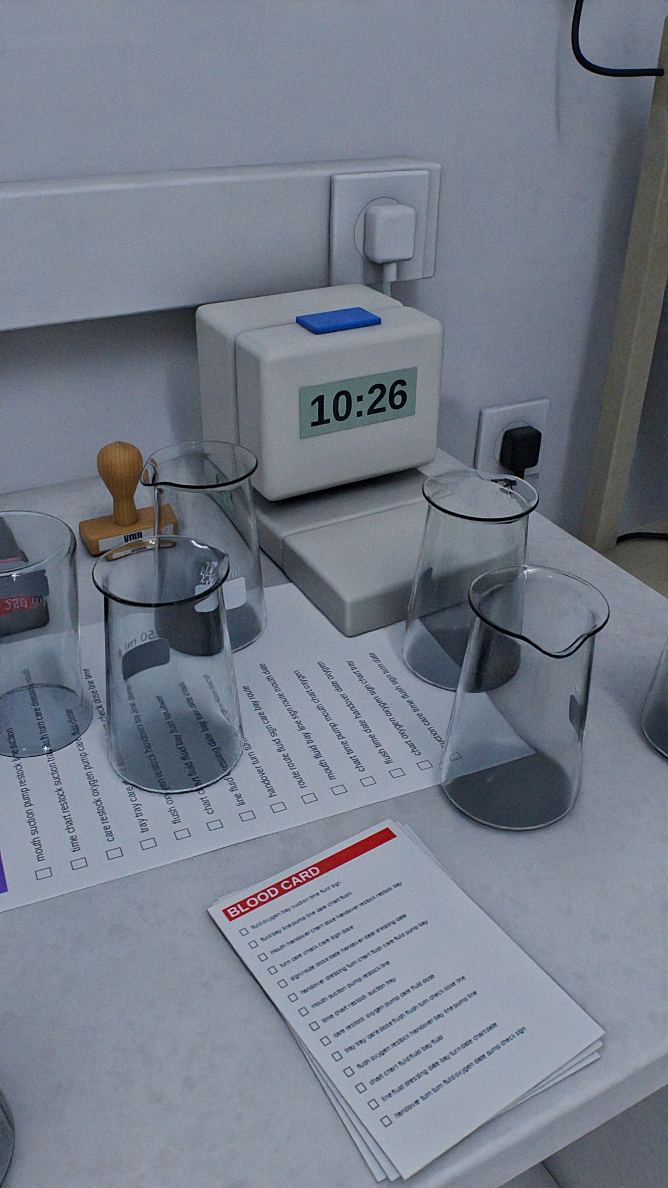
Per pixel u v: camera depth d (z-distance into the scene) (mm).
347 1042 369
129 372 768
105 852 452
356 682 568
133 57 658
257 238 713
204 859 451
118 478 659
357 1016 379
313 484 671
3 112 636
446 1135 339
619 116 875
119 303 687
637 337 895
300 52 711
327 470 671
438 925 417
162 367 780
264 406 626
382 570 616
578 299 957
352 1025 375
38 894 430
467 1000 386
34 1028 375
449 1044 369
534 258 906
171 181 665
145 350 766
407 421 684
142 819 471
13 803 477
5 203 619
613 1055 371
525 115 828
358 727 533
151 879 440
